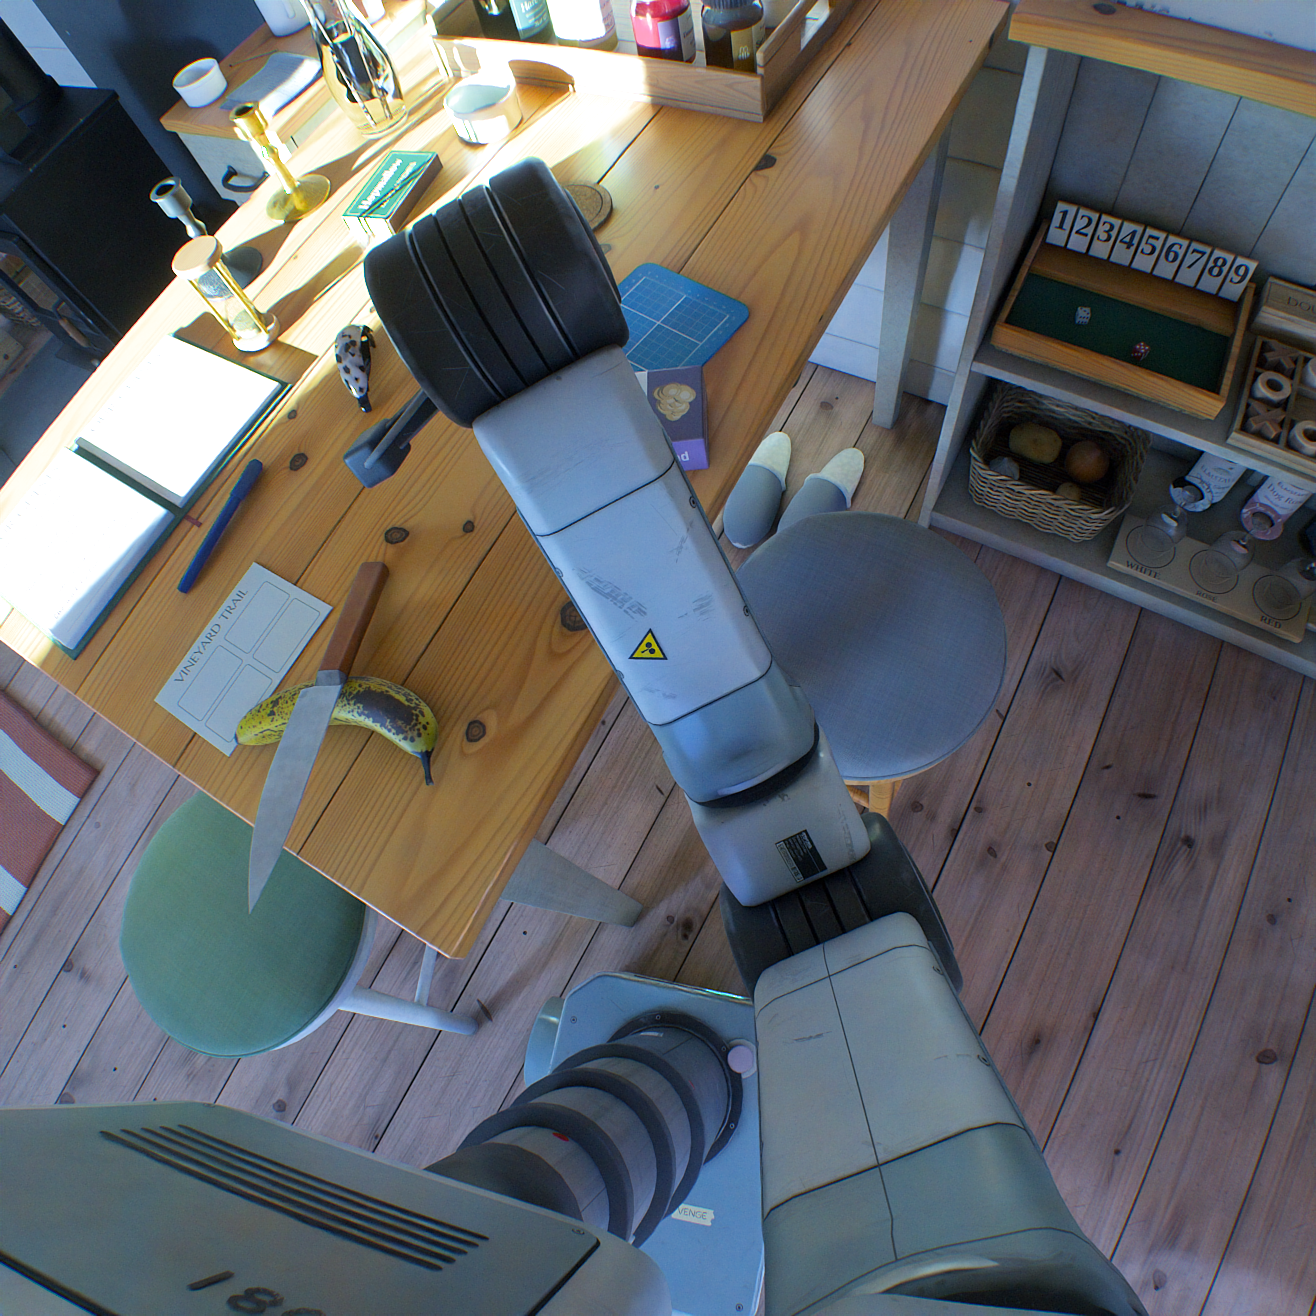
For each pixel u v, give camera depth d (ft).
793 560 2.891
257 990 2.609
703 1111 2.286
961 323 4.304
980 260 3.875
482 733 1.901
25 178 4.171
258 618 2.120
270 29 4.039
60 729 5.092
